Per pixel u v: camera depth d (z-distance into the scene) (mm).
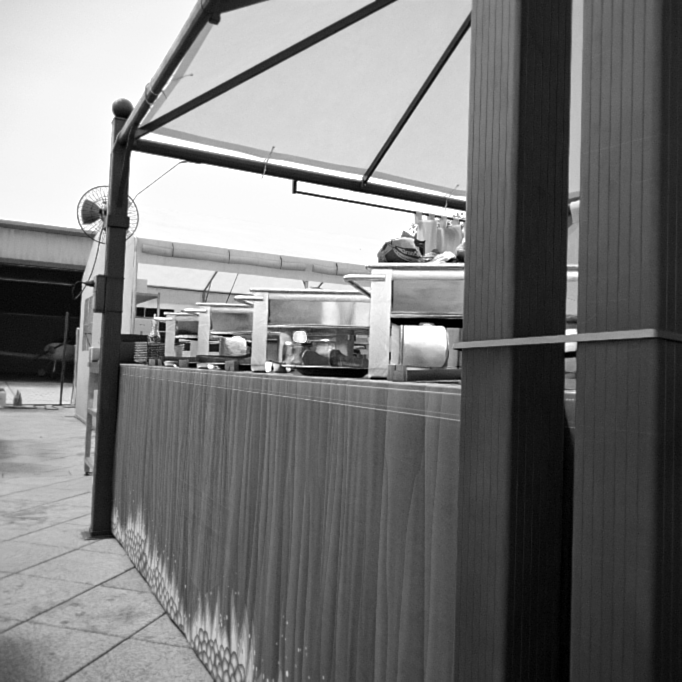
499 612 737
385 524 1119
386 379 1321
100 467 3370
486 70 808
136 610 2393
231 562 1756
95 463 3382
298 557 1405
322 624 1281
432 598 990
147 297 7981
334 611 1245
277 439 1552
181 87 3000
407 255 1362
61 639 2122
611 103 628
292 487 1457
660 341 577
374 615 1131
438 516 991
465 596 789
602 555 610
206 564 1954
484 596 760
